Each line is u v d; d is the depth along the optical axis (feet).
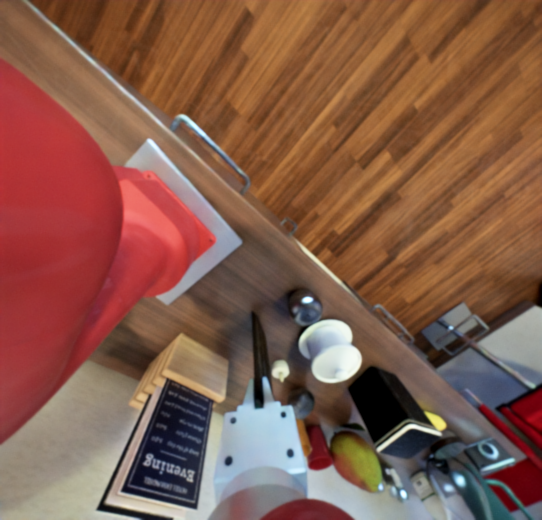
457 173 3.906
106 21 2.674
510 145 3.774
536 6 2.984
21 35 0.699
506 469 4.039
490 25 3.029
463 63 3.194
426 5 2.877
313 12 2.807
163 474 0.793
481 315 5.590
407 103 3.353
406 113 3.412
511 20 3.026
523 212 4.378
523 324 5.254
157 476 0.776
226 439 0.540
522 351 4.994
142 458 0.780
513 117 3.580
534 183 4.125
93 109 0.798
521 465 3.952
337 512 0.253
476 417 2.087
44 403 0.329
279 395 1.654
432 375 1.721
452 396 1.883
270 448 0.507
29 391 0.241
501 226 4.476
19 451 0.927
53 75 0.748
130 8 2.644
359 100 3.279
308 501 0.267
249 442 0.527
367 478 1.510
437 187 3.986
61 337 0.226
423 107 3.397
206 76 2.992
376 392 1.453
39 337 0.193
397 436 1.234
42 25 0.694
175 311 1.227
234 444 0.524
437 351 6.069
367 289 4.880
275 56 2.965
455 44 3.087
